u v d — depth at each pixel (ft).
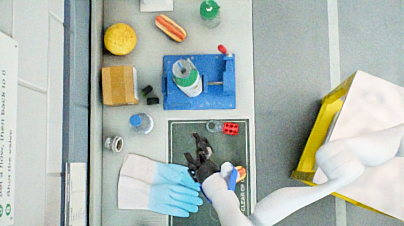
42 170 4.442
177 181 5.863
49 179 4.604
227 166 4.666
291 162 8.779
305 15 9.032
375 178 6.096
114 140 5.839
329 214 8.649
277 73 8.955
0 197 3.606
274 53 8.995
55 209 4.740
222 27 6.081
